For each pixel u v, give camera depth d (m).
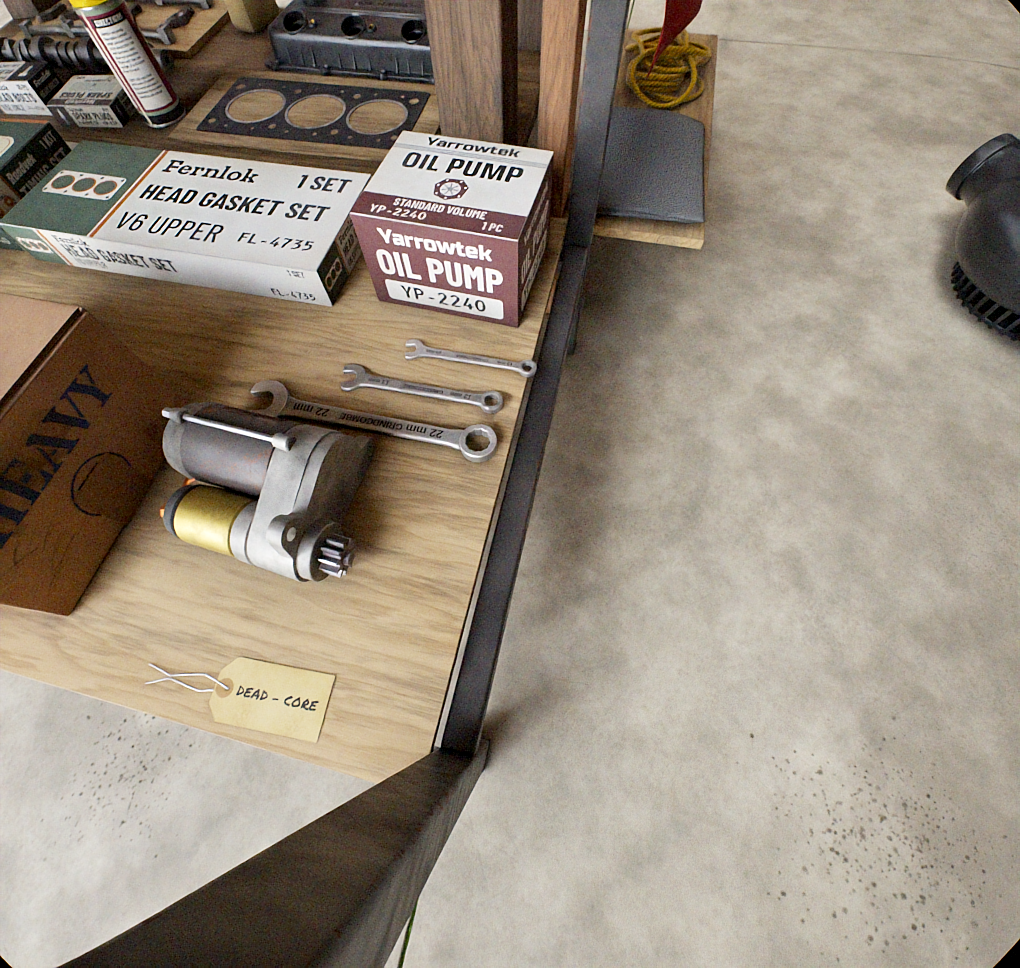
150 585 0.410
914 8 1.267
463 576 0.405
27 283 0.583
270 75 0.816
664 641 0.584
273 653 0.382
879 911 0.466
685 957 0.456
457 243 0.446
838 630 0.583
